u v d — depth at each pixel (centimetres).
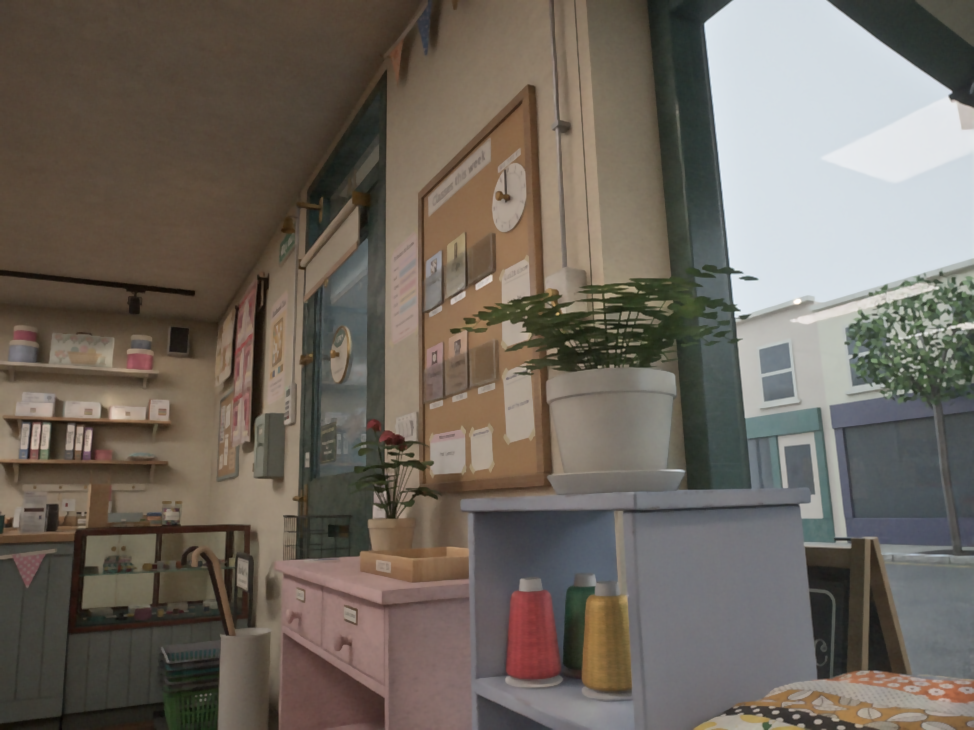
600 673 73.5
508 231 153.7
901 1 177.7
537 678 78.7
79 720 323.1
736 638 64.3
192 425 557.0
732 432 124.4
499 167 160.0
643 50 141.2
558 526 93.0
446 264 181.9
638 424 75.9
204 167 316.8
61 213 359.9
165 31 225.3
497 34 168.7
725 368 126.5
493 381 155.1
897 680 53.1
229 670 287.1
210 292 498.7
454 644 117.7
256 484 388.6
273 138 293.9
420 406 188.0
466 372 165.7
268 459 329.6
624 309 75.7
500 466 149.7
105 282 467.2
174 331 553.4
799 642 68.1
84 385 525.9
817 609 177.9
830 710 48.7
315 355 299.7
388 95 237.3
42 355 516.3
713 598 63.9
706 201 132.5
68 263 432.4
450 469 170.7
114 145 294.9
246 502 411.5
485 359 159.2
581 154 133.7
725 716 52.2
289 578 172.2
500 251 156.7
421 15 207.3
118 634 335.6
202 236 396.6
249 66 245.2
